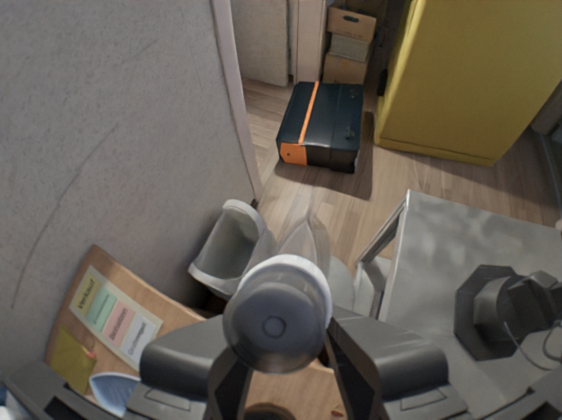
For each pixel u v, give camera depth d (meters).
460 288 0.421
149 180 0.479
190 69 0.524
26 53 0.175
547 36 0.831
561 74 0.924
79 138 0.294
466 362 0.327
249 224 0.900
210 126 0.671
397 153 1.501
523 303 0.310
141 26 0.358
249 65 1.740
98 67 0.301
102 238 0.363
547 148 1.649
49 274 0.231
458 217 0.537
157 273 0.551
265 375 0.255
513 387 0.267
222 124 0.732
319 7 1.341
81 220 0.312
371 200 1.285
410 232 0.509
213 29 0.556
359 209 1.247
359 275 0.909
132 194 0.435
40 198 0.228
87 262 0.305
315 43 1.515
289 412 0.212
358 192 1.310
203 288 0.844
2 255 0.136
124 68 0.352
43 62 0.206
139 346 0.241
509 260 0.465
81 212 0.312
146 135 0.445
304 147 1.233
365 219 1.213
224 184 0.845
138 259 0.473
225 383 0.063
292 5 1.432
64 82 0.248
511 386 0.270
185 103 0.541
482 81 1.068
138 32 0.356
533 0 0.753
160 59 0.428
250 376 0.073
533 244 0.488
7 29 0.133
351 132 1.250
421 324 0.384
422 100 1.216
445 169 1.449
